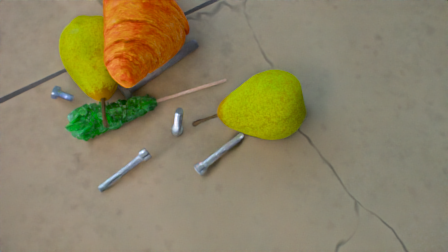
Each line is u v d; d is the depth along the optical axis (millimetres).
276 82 428
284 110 423
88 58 441
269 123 427
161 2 446
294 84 431
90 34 441
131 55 406
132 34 416
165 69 496
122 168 457
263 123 429
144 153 458
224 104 449
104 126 443
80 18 453
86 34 440
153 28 431
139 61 412
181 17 467
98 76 447
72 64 446
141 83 486
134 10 425
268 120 426
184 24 472
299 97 429
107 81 452
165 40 443
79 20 450
